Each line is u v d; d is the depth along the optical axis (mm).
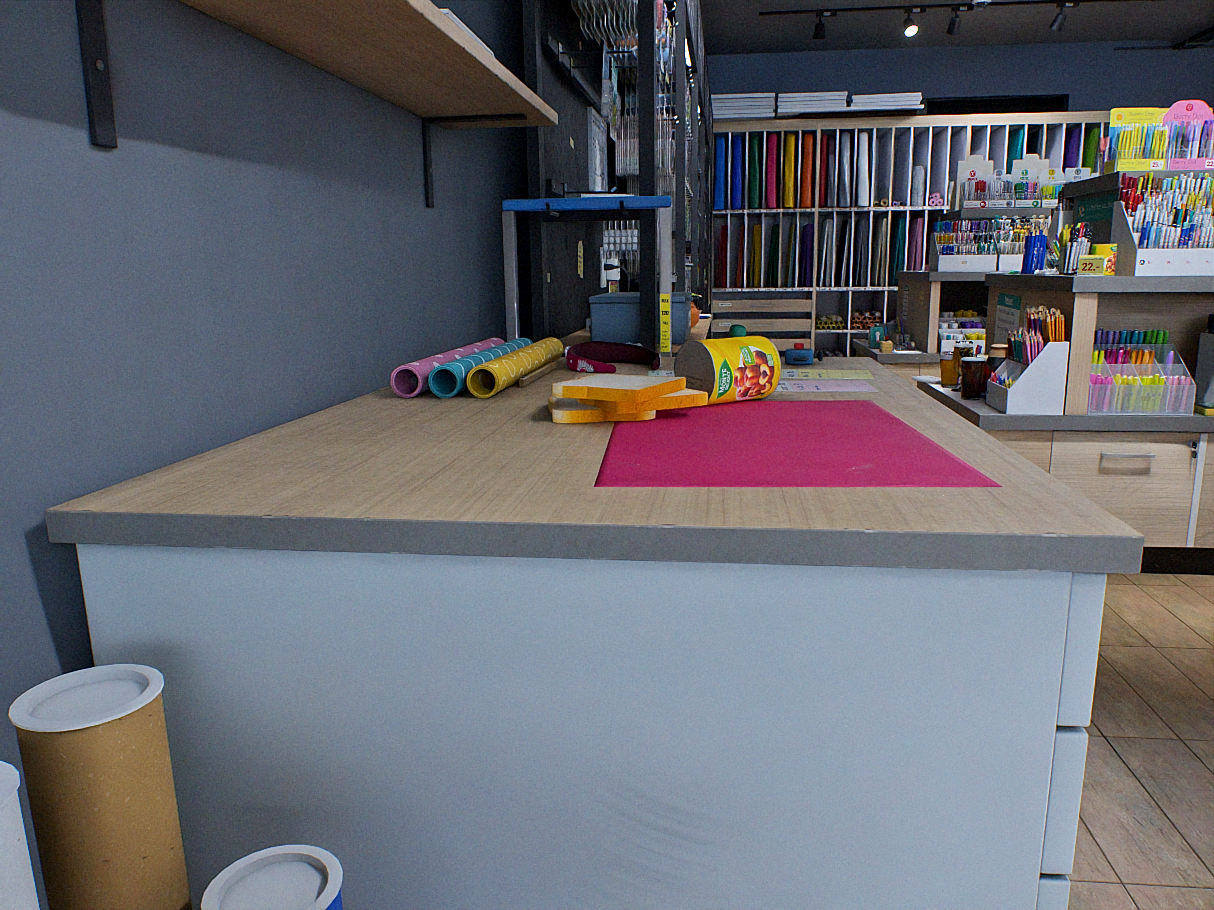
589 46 2389
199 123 814
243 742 639
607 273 2769
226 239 862
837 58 8026
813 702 576
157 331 759
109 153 695
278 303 966
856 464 708
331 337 1097
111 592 627
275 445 821
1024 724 561
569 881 628
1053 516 556
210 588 616
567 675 594
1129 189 2872
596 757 604
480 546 570
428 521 571
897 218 8036
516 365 1192
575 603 583
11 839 410
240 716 635
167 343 773
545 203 1639
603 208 1643
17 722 475
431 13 858
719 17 6913
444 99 1254
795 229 7792
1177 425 2824
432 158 1461
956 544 530
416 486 658
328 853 549
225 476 698
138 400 736
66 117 648
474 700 607
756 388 1021
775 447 778
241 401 894
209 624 622
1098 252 2852
